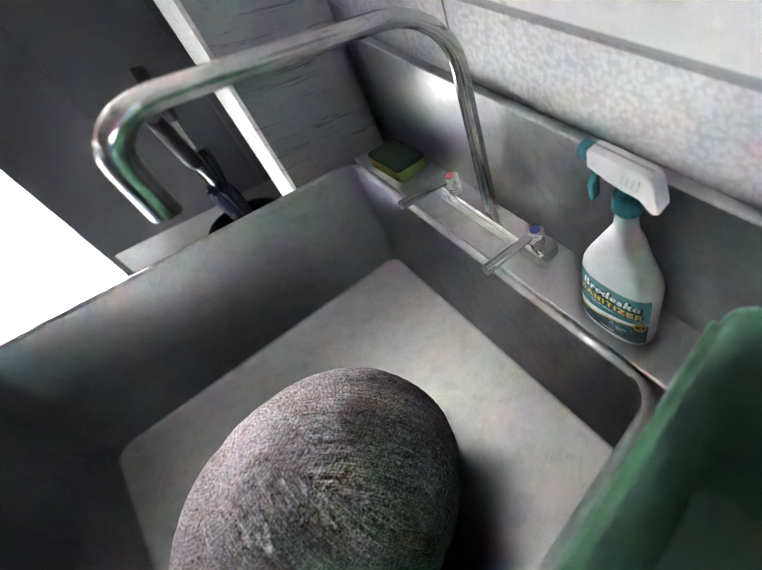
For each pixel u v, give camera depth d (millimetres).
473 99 537
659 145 444
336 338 850
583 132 505
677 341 532
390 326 868
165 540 613
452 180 701
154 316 664
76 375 615
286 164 798
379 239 950
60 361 595
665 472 267
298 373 797
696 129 403
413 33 650
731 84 356
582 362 576
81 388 626
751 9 314
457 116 652
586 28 425
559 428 716
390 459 457
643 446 222
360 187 849
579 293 589
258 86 712
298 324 873
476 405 747
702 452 369
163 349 693
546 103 529
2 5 1041
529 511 631
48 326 570
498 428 718
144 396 699
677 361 512
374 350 829
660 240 491
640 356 518
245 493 407
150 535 617
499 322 734
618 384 535
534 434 710
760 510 381
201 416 742
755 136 367
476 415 734
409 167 775
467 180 755
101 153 293
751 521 392
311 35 366
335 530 403
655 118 428
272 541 387
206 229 1587
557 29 451
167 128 897
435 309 896
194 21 617
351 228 884
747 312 280
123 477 669
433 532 470
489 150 643
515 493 648
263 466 423
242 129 844
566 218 602
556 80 494
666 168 455
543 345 645
